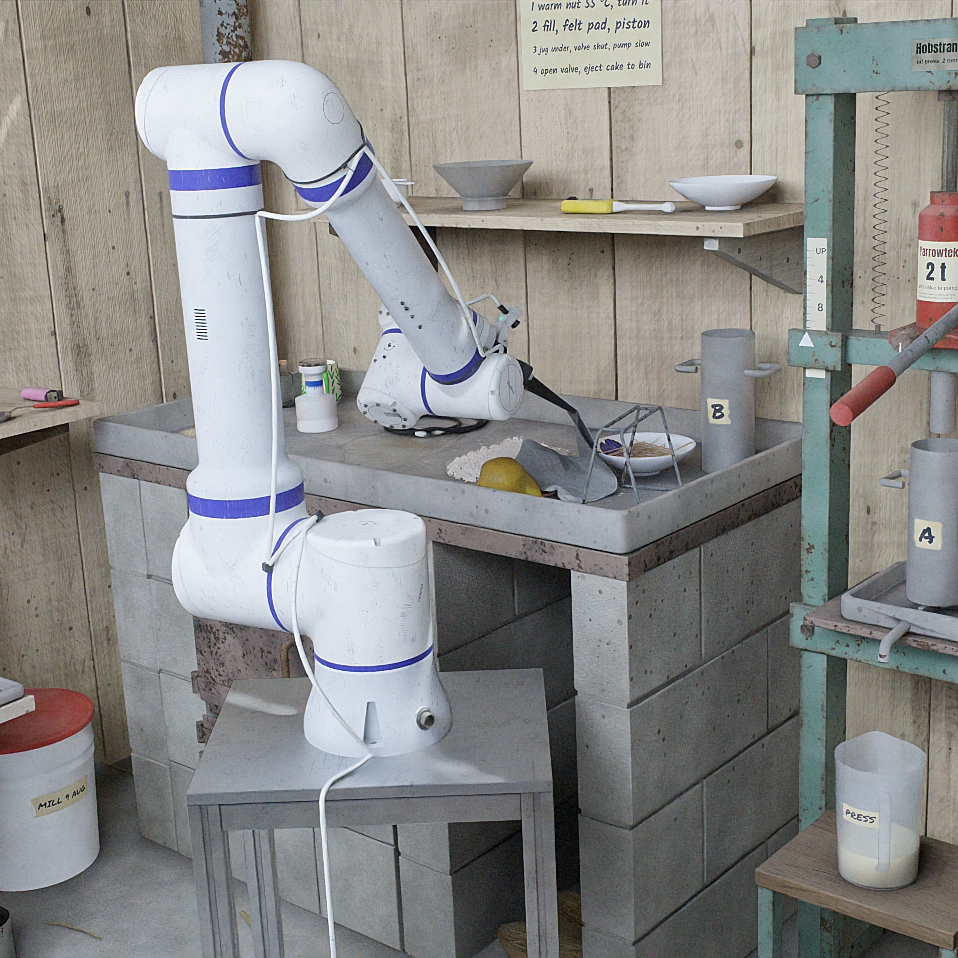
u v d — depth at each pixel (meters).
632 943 2.390
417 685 1.992
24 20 3.126
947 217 2.133
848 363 2.350
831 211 2.247
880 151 2.514
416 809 1.899
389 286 2.070
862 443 2.655
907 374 2.572
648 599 2.285
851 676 2.775
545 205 2.818
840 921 2.599
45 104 3.188
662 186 2.797
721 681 2.486
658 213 2.563
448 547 2.505
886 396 2.606
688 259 2.797
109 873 3.084
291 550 1.995
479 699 2.137
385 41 3.146
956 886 2.239
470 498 2.388
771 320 2.715
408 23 3.095
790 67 2.582
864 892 2.235
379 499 2.521
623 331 2.926
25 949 2.825
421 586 1.979
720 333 2.625
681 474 2.620
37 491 3.296
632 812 2.328
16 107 3.136
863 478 2.669
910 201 2.500
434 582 2.491
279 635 2.752
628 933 2.387
